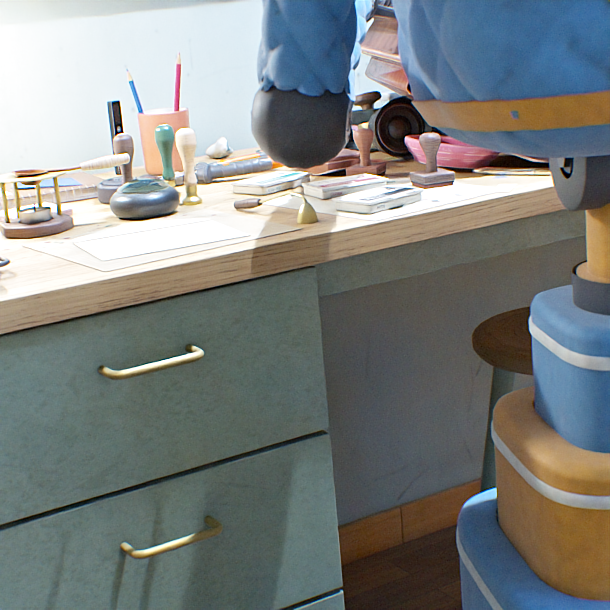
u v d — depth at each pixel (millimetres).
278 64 1153
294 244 1367
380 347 2298
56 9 1893
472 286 2385
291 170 1820
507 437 1277
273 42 1157
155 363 1284
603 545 1160
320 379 1431
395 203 1479
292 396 1415
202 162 1799
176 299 1323
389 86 1796
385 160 1832
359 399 2292
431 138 1579
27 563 1284
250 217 1504
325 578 1479
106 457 1310
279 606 1452
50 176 1489
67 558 1306
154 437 1335
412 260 1509
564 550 1181
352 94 1263
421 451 2385
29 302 1224
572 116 1037
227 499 1393
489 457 1996
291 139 1163
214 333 1352
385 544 2360
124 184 1567
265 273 1354
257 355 1384
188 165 1609
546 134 1057
